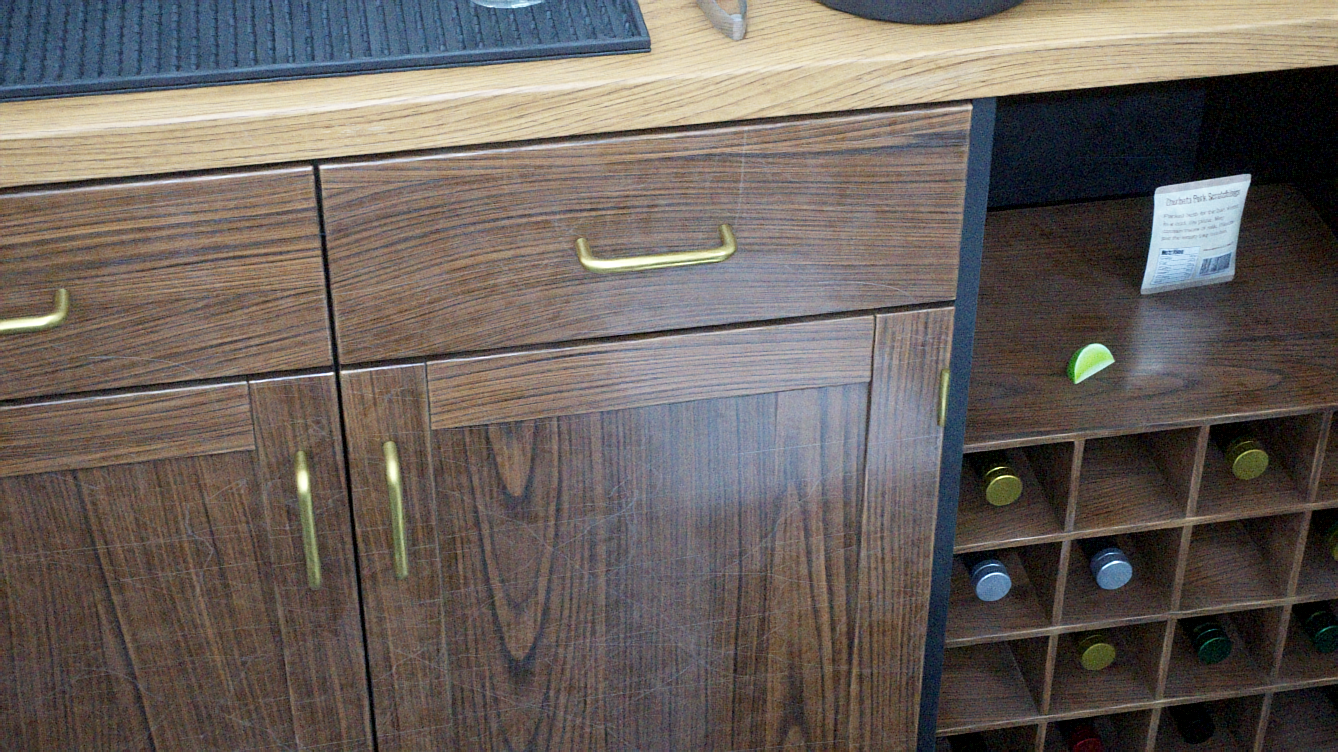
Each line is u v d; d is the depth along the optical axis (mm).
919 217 1628
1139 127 2349
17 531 1651
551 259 1592
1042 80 1580
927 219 1630
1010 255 2046
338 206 1536
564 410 1669
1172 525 1917
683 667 1849
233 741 1807
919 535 1803
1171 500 1935
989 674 2066
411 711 1813
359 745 1824
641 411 1691
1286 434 1956
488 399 1651
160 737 1791
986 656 2085
